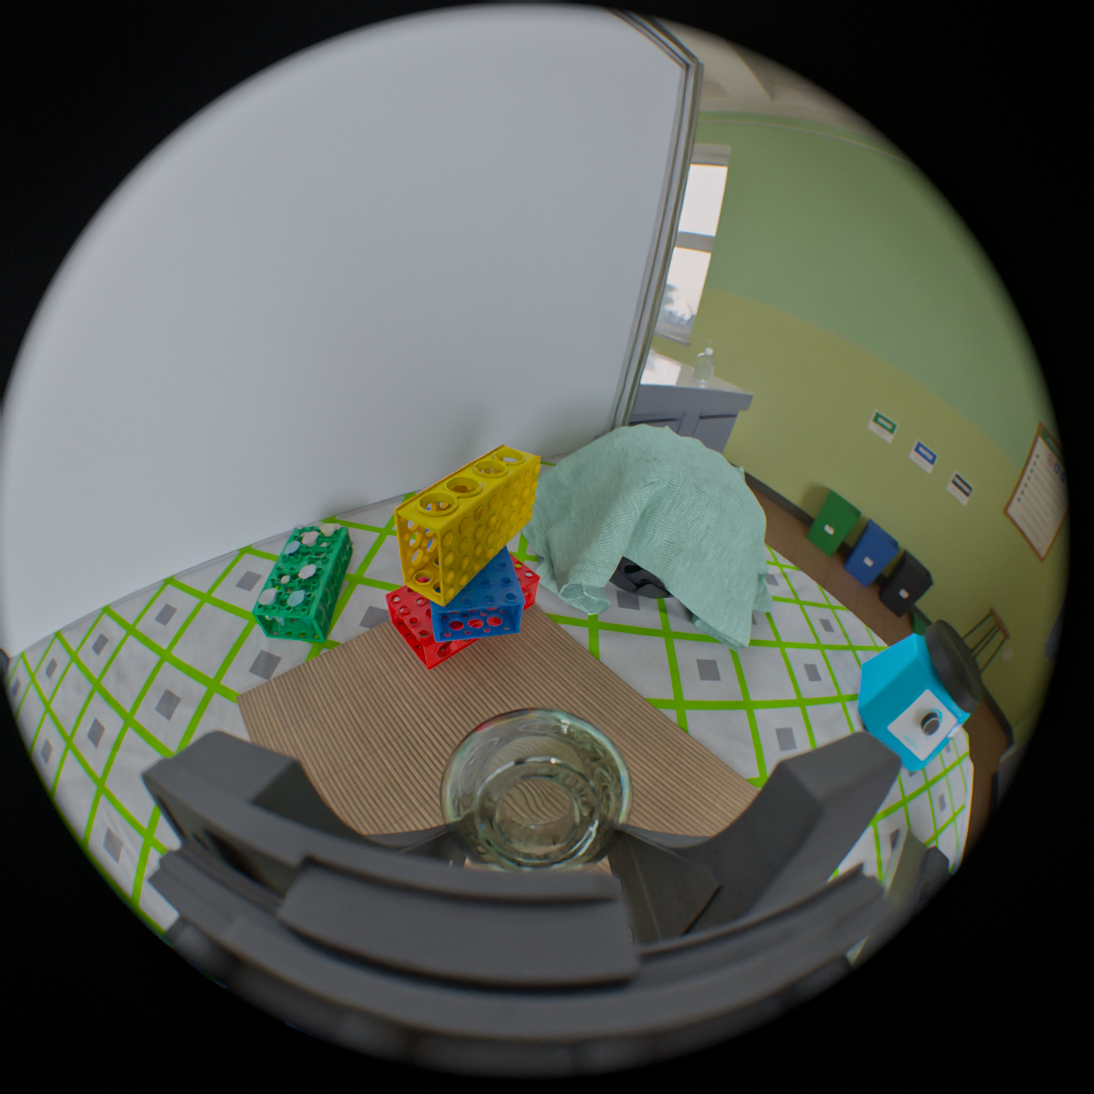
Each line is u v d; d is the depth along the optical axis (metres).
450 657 0.267
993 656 0.759
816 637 0.336
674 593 0.281
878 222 0.797
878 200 0.664
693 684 0.278
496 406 0.448
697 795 0.194
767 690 0.275
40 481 0.089
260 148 0.091
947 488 1.193
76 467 0.125
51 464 0.097
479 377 0.403
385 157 0.166
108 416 0.138
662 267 0.419
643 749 0.224
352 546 0.350
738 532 0.288
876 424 1.578
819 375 1.827
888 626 1.477
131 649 0.180
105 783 0.079
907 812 0.132
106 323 0.094
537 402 0.490
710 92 0.838
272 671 0.224
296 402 0.279
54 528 0.117
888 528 1.695
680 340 2.623
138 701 0.151
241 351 0.212
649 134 0.251
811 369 1.861
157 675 0.177
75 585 0.153
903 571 1.476
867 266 1.100
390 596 0.258
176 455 0.214
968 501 1.048
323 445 0.326
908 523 1.539
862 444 1.724
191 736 0.156
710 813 0.182
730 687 0.277
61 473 0.111
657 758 0.218
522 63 0.117
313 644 0.253
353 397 0.318
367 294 0.259
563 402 0.523
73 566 0.147
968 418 0.898
